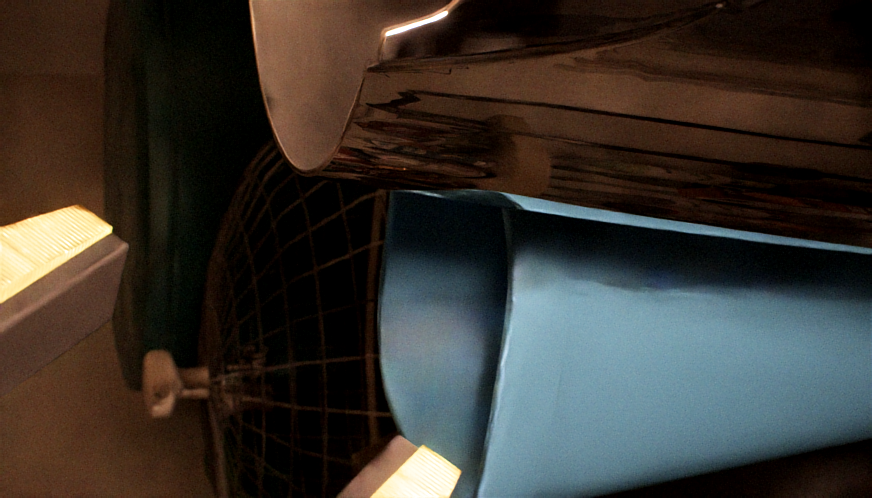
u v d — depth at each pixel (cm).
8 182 89.8
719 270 21.6
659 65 11.9
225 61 64.7
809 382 22.9
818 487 30.7
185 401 88.7
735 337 21.9
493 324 27.2
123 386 87.9
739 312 21.8
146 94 63.1
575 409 21.4
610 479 22.6
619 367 21.3
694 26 11.7
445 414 25.9
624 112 12.3
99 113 93.0
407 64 11.3
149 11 64.8
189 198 63.5
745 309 21.8
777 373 22.6
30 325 9.9
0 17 84.8
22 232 10.2
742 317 21.8
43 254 10.1
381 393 64.7
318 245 65.8
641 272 21.0
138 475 86.4
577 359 21.0
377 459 9.8
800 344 22.5
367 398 64.6
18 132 91.0
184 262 64.3
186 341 66.9
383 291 26.6
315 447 78.0
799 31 11.9
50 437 85.6
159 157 62.8
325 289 67.0
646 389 21.7
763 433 23.2
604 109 12.3
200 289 65.1
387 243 26.3
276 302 66.7
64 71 92.7
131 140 66.3
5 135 90.7
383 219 63.0
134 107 64.8
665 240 21.3
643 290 21.0
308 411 79.5
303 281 66.5
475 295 27.1
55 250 10.2
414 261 26.5
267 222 64.8
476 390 26.6
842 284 22.5
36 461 84.9
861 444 29.2
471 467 24.6
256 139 64.3
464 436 25.4
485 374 26.8
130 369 70.4
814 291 22.3
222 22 65.7
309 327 68.3
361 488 9.6
